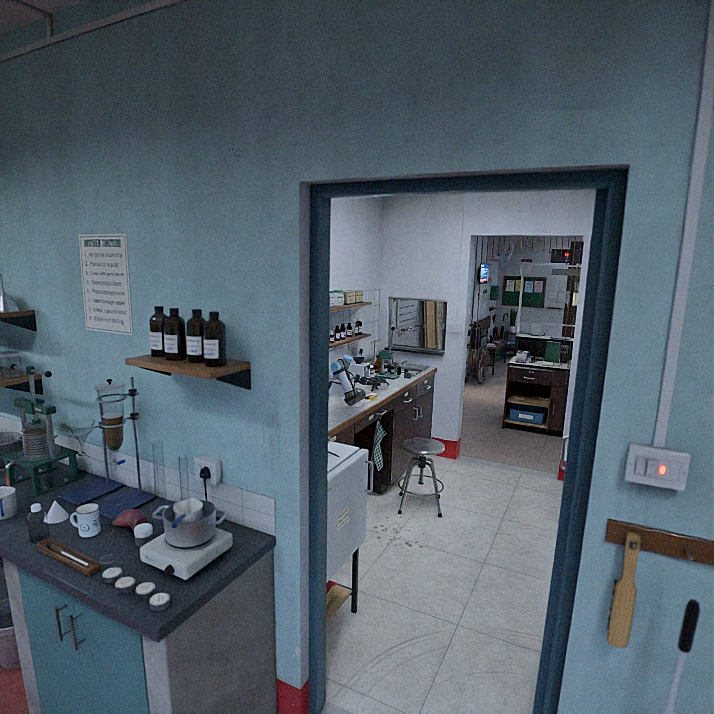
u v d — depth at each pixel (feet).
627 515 4.004
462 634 7.867
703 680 3.926
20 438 7.500
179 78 5.376
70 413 7.375
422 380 13.611
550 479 13.687
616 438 3.949
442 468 14.307
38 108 6.579
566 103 3.713
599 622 4.250
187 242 5.713
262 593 5.752
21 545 5.444
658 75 3.413
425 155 4.279
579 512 4.370
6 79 6.812
